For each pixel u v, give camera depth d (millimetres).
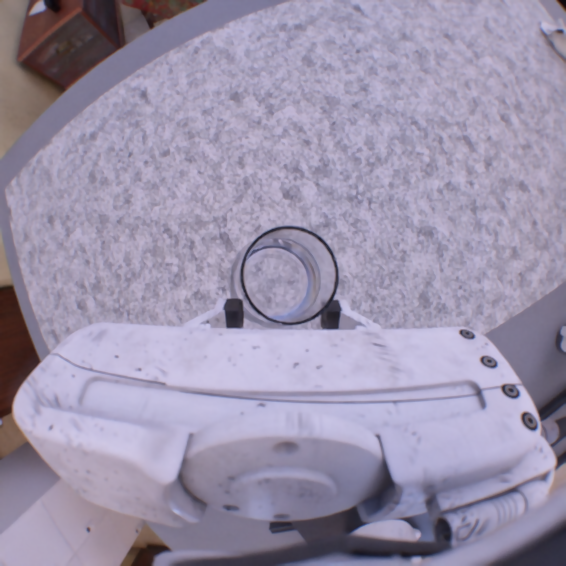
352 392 86
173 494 63
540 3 252
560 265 348
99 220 418
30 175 426
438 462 58
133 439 54
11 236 449
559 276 350
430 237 372
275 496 66
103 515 1080
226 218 398
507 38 298
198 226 403
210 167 391
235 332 116
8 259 457
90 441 52
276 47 358
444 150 354
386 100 354
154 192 404
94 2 804
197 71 374
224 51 366
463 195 359
